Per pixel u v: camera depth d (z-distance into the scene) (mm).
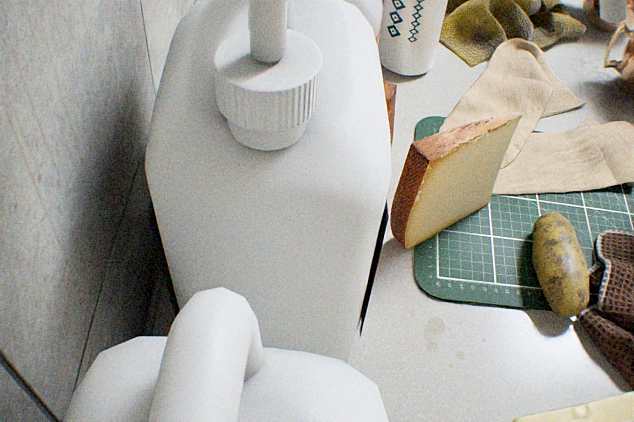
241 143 269
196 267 309
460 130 448
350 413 200
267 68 245
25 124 234
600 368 461
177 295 347
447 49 707
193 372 141
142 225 434
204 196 270
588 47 744
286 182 271
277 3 223
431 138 442
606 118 655
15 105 223
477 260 516
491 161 492
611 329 459
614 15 227
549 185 574
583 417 372
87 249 322
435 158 430
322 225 283
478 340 471
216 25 318
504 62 692
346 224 285
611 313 471
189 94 282
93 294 336
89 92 305
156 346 216
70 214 294
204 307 156
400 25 613
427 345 466
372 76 316
